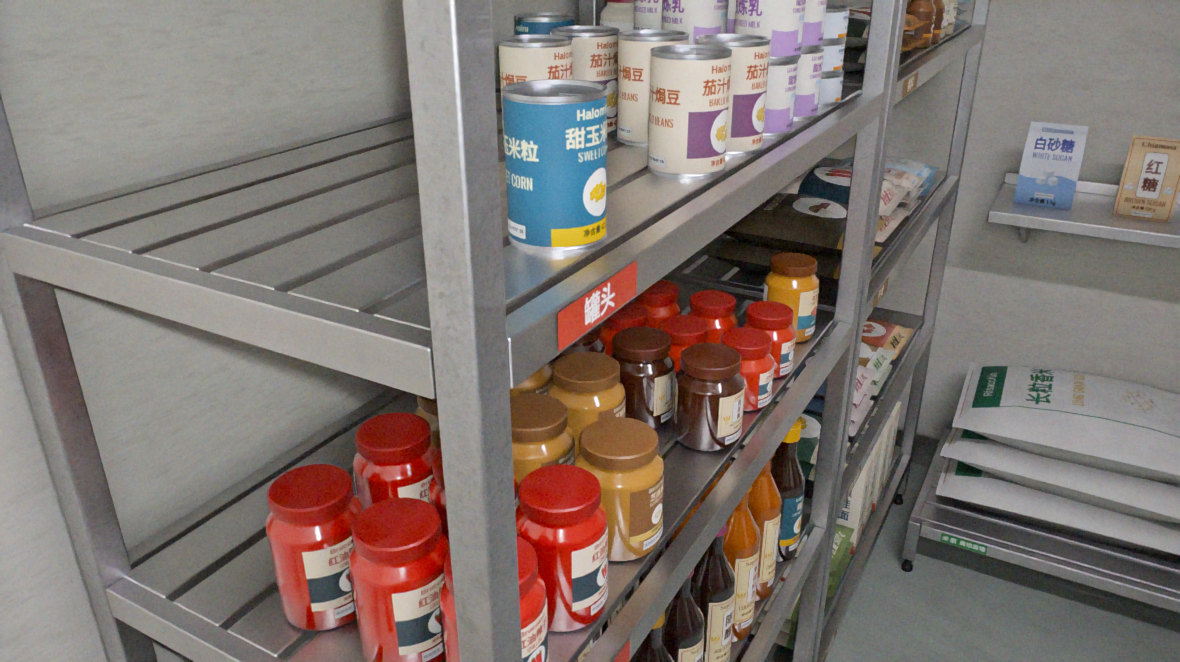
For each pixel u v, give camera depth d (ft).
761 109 2.963
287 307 1.834
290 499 2.494
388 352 1.713
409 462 2.779
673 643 3.636
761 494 4.351
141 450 2.954
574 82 2.166
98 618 2.897
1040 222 6.976
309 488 2.542
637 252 2.128
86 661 2.933
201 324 1.991
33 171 2.466
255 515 3.129
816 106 3.532
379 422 2.876
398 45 3.625
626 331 3.661
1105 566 7.003
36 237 2.254
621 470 2.771
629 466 2.755
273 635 2.600
